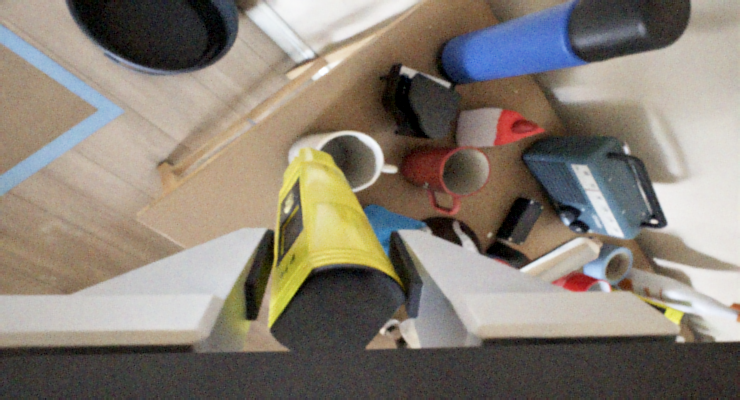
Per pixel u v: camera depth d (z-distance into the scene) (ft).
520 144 2.134
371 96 1.678
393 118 1.750
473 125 1.843
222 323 0.189
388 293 0.279
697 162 1.990
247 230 0.344
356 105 1.657
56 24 3.044
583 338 0.180
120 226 3.574
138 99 3.400
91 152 3.342
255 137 1.506
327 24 3.013
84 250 3.494
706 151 1.897
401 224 1.513
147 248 3.719
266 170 1.555
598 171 1.832
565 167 1.930
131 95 3.370
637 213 2.051
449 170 1.887
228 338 0.203
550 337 0.178
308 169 0.529
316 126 1.602
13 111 3.053
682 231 2.569
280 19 3.371
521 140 2.130
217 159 1.464
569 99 2.149
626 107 1.959
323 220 0.344
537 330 0.179
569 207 2.187
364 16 2.631
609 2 1.111
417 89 1.466
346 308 0.278
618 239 2.779
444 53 1.712
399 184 1.849
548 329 0.179
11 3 2.904
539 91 2.102
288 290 0.284
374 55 1.639
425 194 1.931
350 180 1.528
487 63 1.538
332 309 0.277
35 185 3.227
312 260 0.275
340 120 1.642
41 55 3.046
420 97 1.489
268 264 0.323
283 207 0.503
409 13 1.683
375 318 0.287
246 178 1.528
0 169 3.102
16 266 3.302
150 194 3.619
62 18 3.051
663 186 2.301
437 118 1.592
